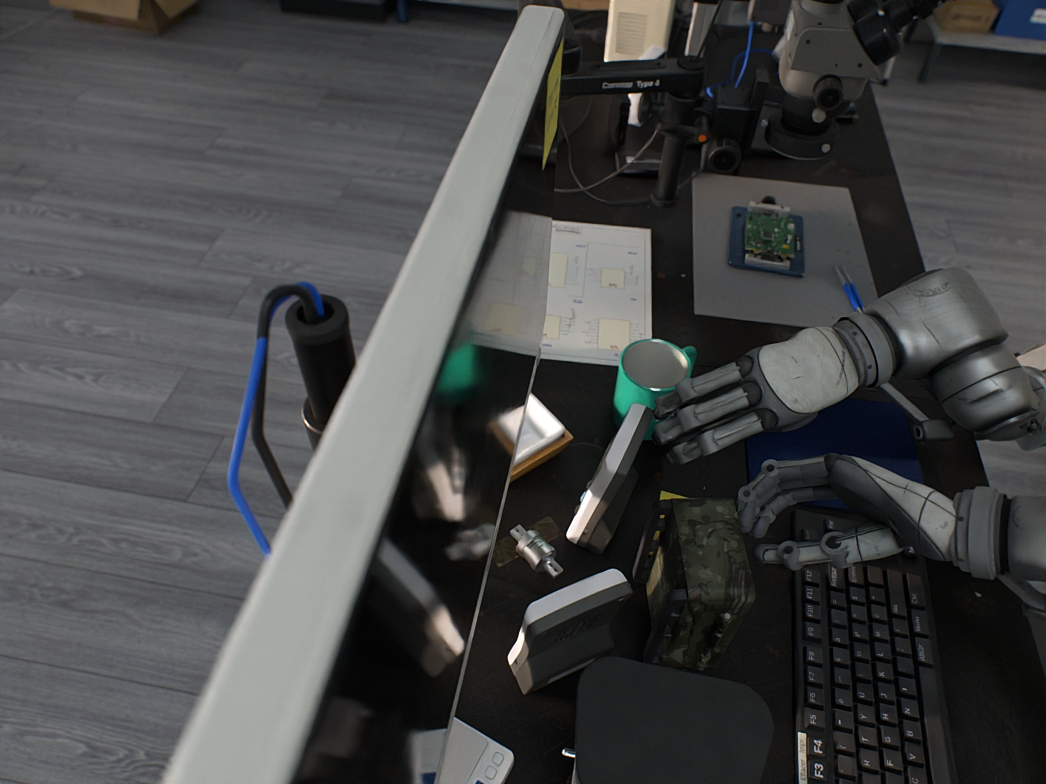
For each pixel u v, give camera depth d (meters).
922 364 0.602
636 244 1.098
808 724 0.627
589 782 0.465
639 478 0.815
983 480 0.830
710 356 0.947
